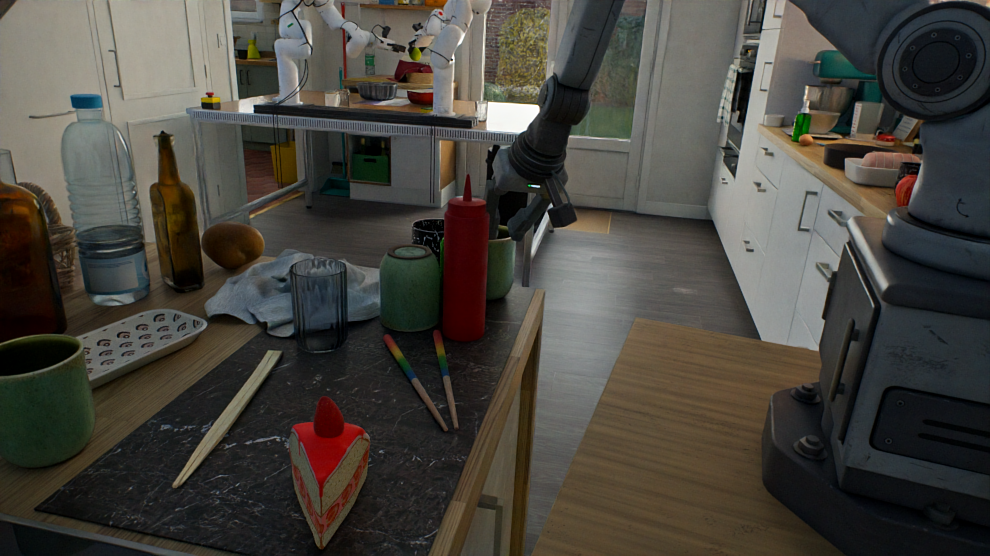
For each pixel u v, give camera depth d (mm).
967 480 444
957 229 449
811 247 2185
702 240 4402
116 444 594
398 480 564
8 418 528
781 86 3144
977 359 418
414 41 3433
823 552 489
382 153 5267
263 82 6427
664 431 631
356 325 851
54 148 2800
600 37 658
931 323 422
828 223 2039
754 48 3664
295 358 761
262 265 976
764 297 2759
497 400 698
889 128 2911
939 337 422
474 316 809
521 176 775
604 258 3957
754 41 3803
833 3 491
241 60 6377
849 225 583
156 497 531
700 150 4769
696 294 3462
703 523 513
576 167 5020
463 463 590
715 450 605
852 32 487
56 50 2754
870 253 492
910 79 455
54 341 587
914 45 449
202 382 702
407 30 4926
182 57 3525
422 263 818
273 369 734
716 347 809
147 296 917
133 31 3162
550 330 2964
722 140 4486
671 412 664
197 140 3384
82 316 848
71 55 2830
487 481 792
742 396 700
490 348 806
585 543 488
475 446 619
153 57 3313
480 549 800
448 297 805
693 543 492
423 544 495
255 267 957
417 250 848
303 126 3198
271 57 6931
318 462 483
